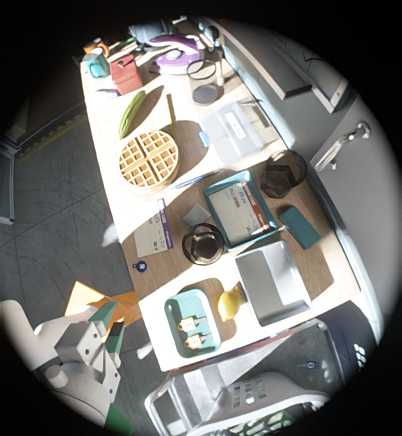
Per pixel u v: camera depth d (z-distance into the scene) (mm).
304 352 531
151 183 478
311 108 335
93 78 594
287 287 415
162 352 437
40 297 1492
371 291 358
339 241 424
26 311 1494
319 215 436
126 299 821
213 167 499
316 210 439
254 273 431
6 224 1708
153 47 603
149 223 497
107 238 1481
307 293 381
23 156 1839
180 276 462
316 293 407
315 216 437
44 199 1663
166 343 439
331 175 265
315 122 343
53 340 396
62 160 1710
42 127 1864
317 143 366
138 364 1273
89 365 190
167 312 442
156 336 446
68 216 1580
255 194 461
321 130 338
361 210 232
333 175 261
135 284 476
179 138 531
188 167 511
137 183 485
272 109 470
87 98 628
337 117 284
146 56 624
